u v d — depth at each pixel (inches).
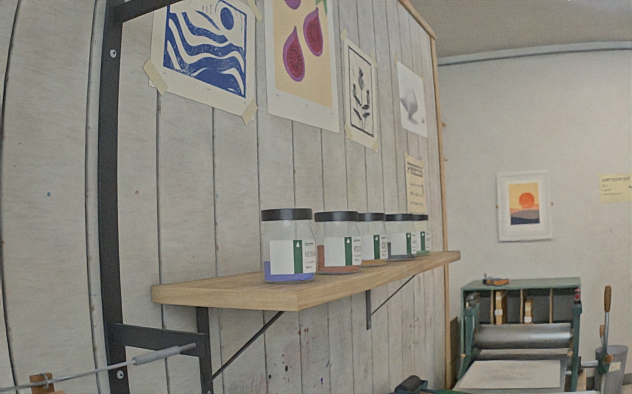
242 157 33.90
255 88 35.61
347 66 49.90
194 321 28.80
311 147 42.46
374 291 52.94
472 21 136.70
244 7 34.69
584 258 147.48
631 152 141.02
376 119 56.09
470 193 164.40
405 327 61.30
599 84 145.71
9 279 18.57
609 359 56.16
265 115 36.59
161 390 25.93
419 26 75.39
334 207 45.65
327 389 42.68
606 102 144.75
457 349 163.71
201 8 30.51
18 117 19.30
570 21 131.12
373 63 56.37
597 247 145.69
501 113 160.27
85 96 22.69
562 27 136.43
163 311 26.79
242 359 32.55
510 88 158.97
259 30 36.35
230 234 32.33
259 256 35.03
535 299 154.01
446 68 168.49
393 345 57.36
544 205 153.19
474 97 164.25
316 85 43.79
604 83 144.92
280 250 25.25
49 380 14.43
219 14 32.13
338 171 46.77
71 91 21.93
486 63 162.49
